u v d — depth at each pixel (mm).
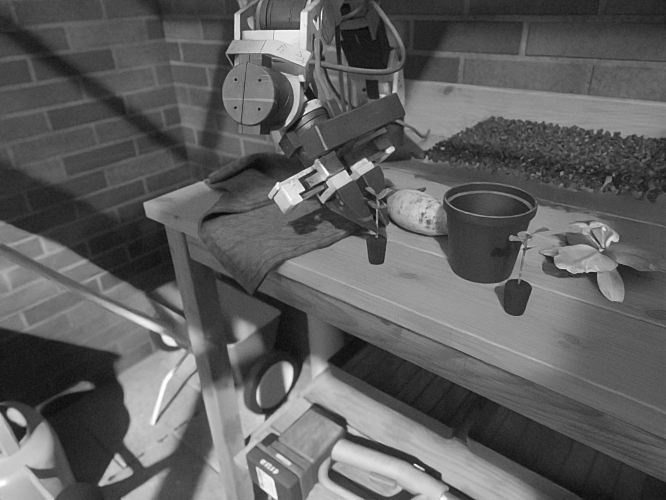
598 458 934
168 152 1545
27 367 1384
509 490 886
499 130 775
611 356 393
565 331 423
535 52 816
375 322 535
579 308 451
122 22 1324
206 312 808
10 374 1353
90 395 1552
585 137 727
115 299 1543
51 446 1093
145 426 1433
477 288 487
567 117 802
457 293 480
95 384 1568
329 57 1087
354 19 657
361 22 662
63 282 1057
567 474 907
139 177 1491
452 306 461
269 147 1331
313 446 895
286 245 570
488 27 848
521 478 893
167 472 1293
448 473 921
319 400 1096
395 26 957
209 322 819
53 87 1237
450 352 482
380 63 766
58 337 1431
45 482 1071
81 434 1416
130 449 1363
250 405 1365
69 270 1401
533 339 415
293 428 935
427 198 573
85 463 1328
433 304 465
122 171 1443
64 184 1324
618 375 374
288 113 488
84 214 1390
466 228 466
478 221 451
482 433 994
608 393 363
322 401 1093
